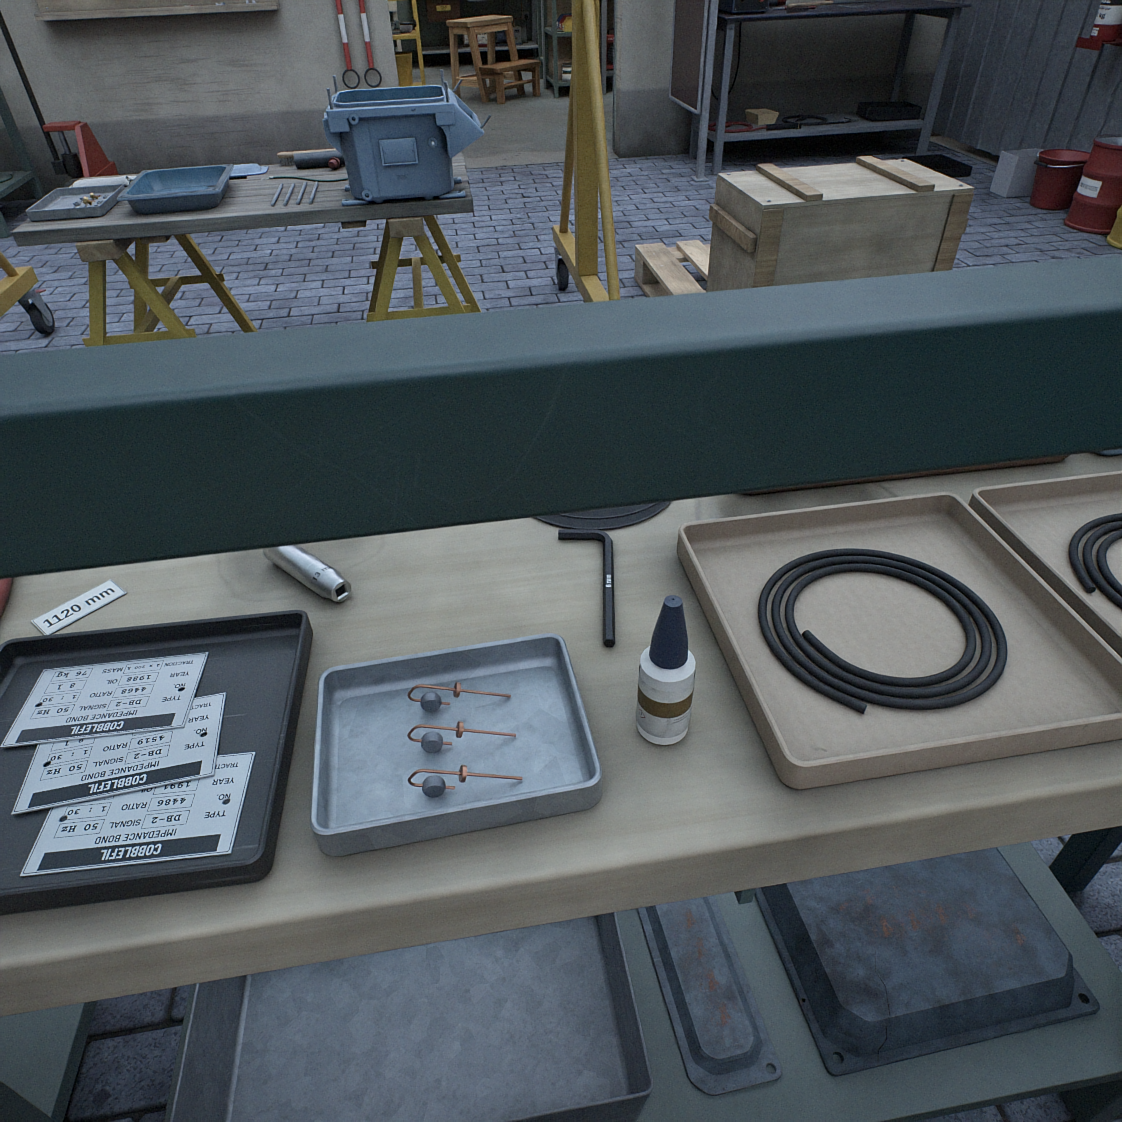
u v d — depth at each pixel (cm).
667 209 422.6
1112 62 388.1
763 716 37.5
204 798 36.4
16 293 286.1
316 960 34.9
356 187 217.9
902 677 40.4
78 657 44.1
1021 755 37.5
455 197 224.0
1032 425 18.4
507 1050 87.9
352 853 34.2
